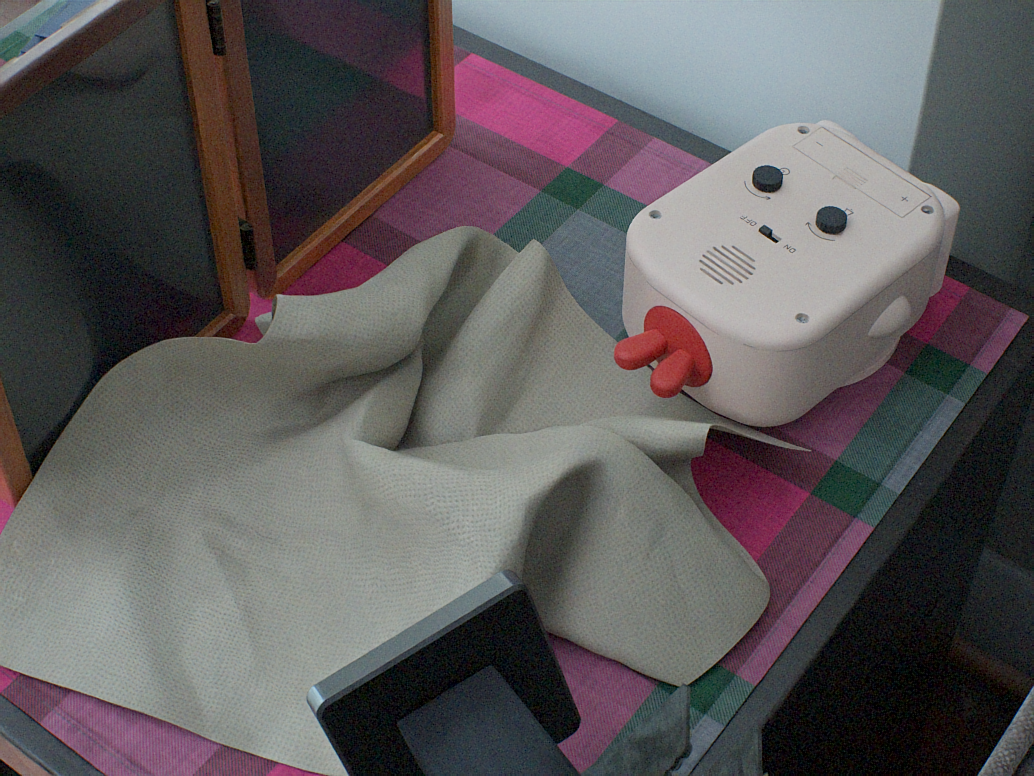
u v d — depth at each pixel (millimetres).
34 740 639
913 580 786
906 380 763
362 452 661
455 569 642
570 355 755
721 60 876
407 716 558
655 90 918
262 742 638
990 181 993
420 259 733
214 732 640
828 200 738
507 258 801
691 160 859
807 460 732
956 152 901
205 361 705
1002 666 1419
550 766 526
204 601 679
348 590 680
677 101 913
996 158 981
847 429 744
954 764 1374
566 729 602
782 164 753
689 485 717
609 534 653
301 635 669
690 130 920
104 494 707
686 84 901
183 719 641
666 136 873
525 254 743
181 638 667
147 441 723
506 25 956
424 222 827
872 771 966
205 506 709
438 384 728
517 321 737
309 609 678
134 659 658
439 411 724
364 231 822
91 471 709
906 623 825
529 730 539
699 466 729
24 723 643
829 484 723
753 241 720
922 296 747
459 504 637
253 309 787
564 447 644
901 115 826
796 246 718
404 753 569
